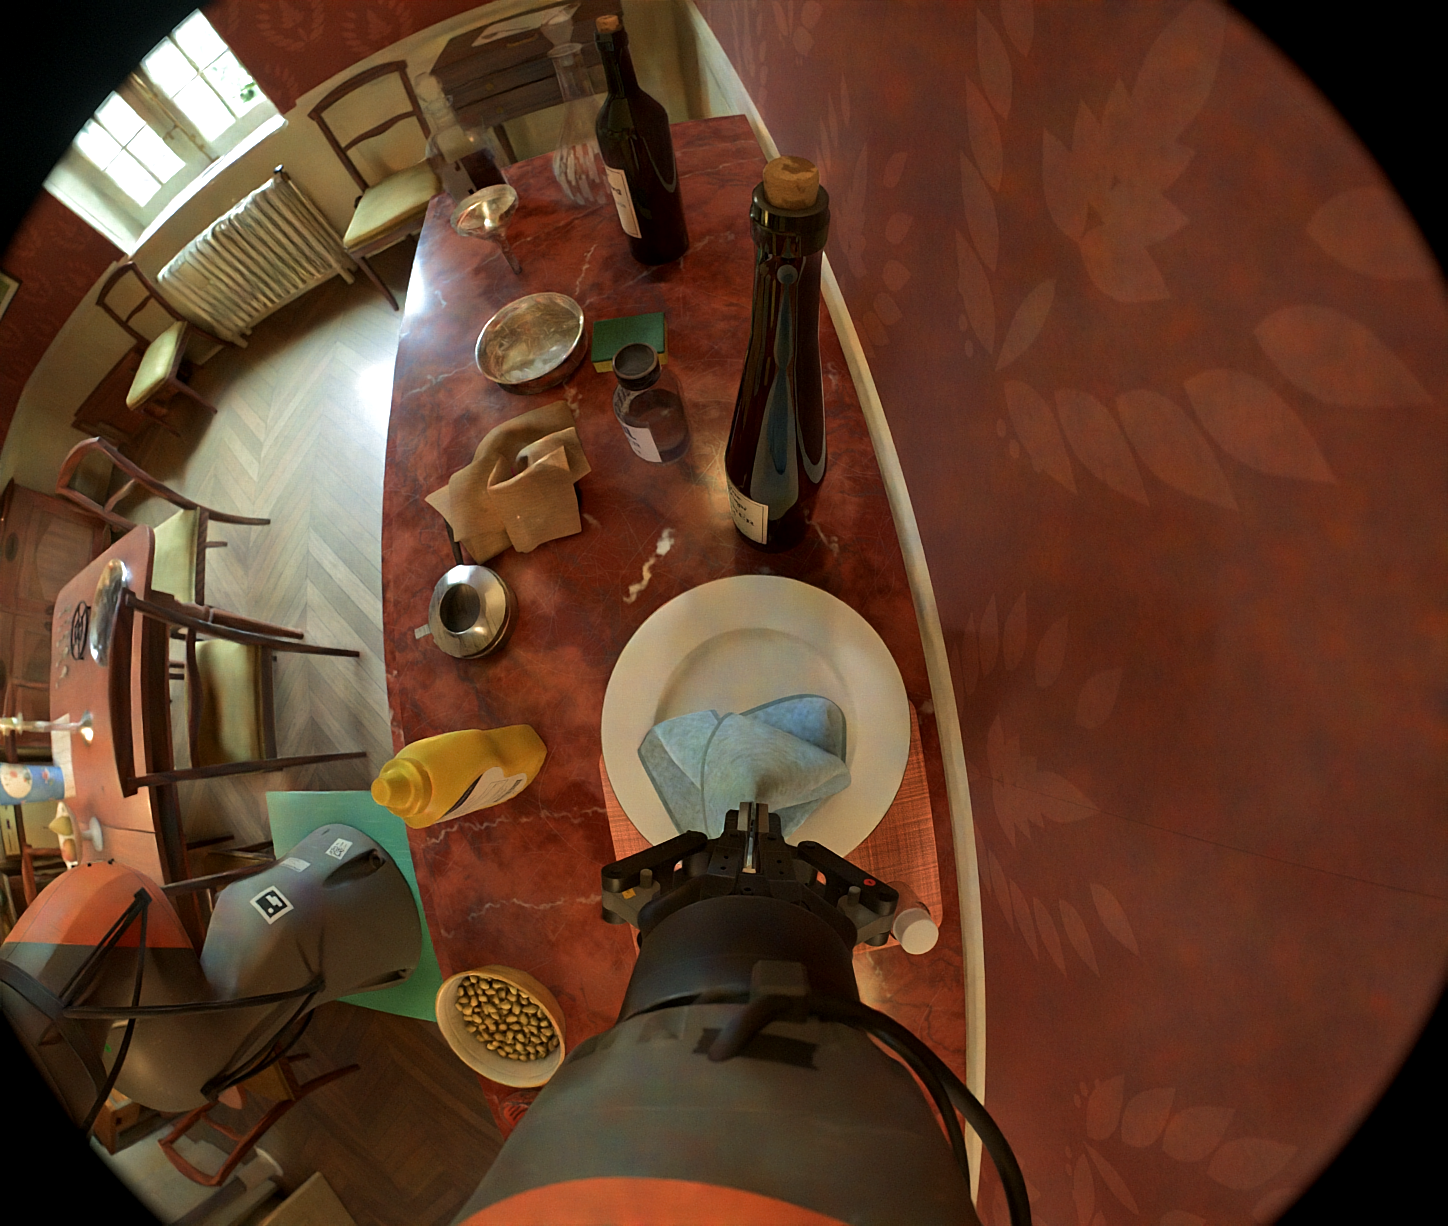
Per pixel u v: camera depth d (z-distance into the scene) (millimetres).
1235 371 105
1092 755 240
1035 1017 297
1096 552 216
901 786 440
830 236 486
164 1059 159
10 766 574
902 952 420
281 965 337
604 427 510
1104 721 227
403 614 500
